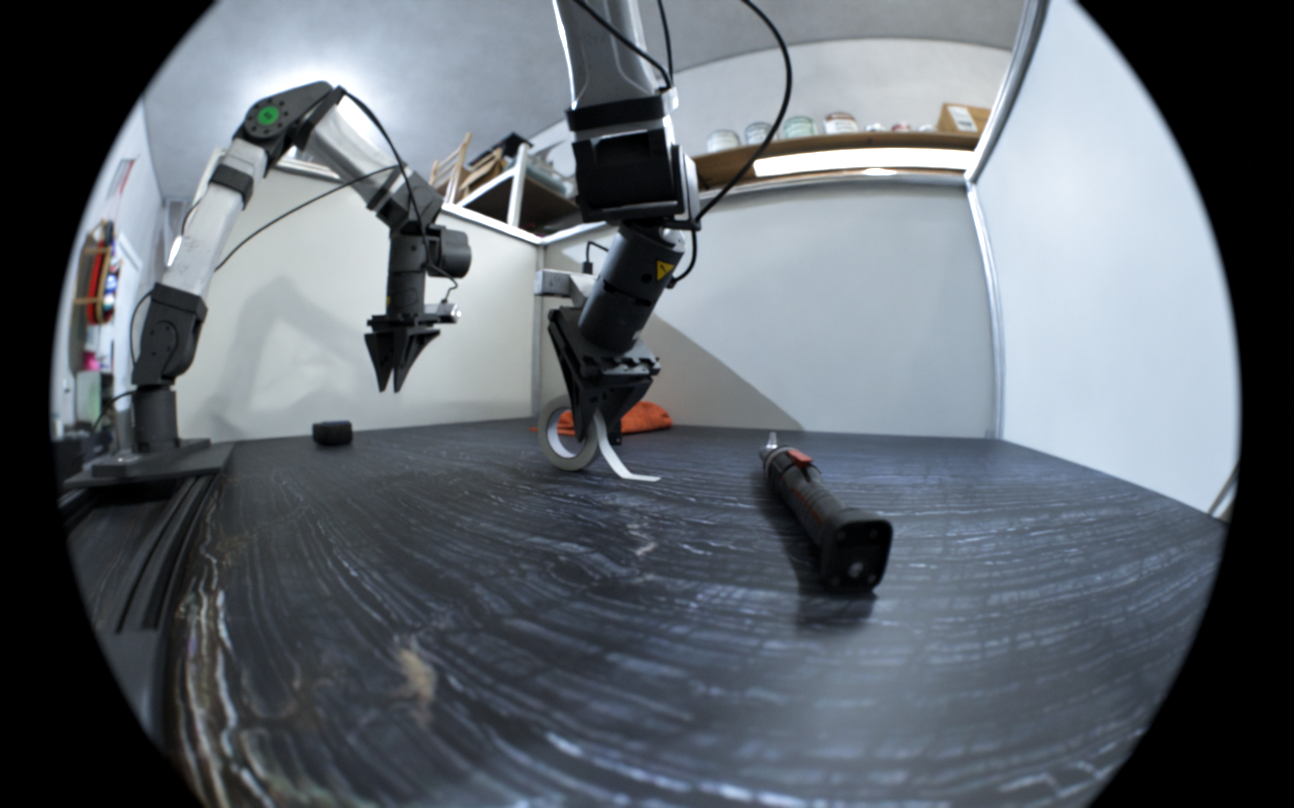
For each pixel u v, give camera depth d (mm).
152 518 67
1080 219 168
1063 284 247
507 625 107
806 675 80
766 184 718
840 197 649
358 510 194
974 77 767
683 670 88
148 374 92
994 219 420
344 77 1067
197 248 126
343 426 447
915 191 554
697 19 1203
